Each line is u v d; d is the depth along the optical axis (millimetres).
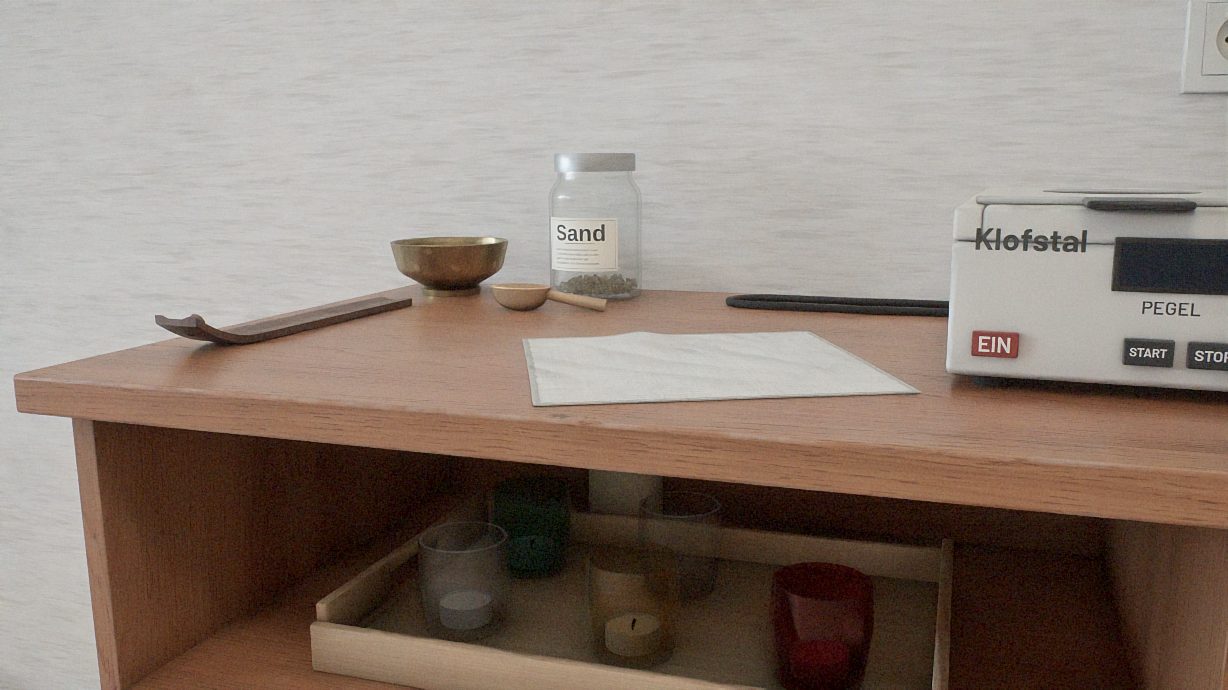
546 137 1053
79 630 1396
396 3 1082
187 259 1228
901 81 933
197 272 1226
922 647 736
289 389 587
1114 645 753
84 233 1273
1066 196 574
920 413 523
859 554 865
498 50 1054
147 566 713
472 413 533
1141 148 879
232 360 674
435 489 1095
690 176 1011
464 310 891
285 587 861
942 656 639
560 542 943
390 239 1133
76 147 1254
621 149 1029
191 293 1234
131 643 703
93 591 688
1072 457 445
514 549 868
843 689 661
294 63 1134
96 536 678
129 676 703
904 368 635
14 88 1270
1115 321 540
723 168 999
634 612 747
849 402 548
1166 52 860
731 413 526
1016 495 451
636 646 711
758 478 488
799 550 881
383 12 1088
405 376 621
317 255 1167
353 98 1118
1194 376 531
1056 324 551
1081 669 718
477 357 679
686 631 764
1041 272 549
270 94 1151
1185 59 848
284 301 1193
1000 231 553
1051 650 746
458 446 539
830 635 648
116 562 687
